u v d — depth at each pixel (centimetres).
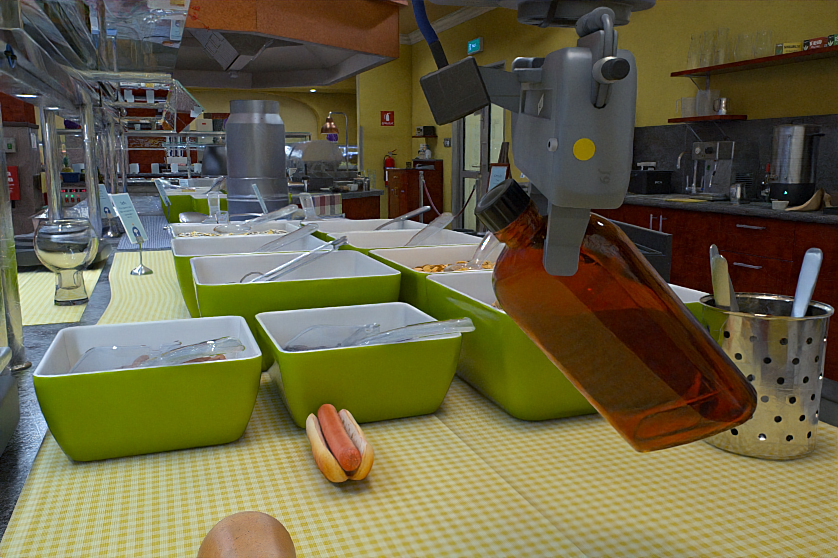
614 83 32.8
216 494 59.2
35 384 61.6
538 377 71.9
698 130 506.0
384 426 73.9
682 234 433.3
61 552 50.7
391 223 175.8
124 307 132.1
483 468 64.0
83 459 64.8
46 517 55.6
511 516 55.5
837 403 347.4
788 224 361.0
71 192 749.0
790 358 64.0
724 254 402.3
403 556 50.0
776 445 65.5
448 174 942.4
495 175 714.6
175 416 65.8
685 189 521.5
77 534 53.1
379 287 92.8
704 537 52.6
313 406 70.9
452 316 83.8
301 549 50.9
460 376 88.5
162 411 65.2
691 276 428.1
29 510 56.7
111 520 55.1
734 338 65.6
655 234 195.5
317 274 115.7
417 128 988.3
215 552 41.9
